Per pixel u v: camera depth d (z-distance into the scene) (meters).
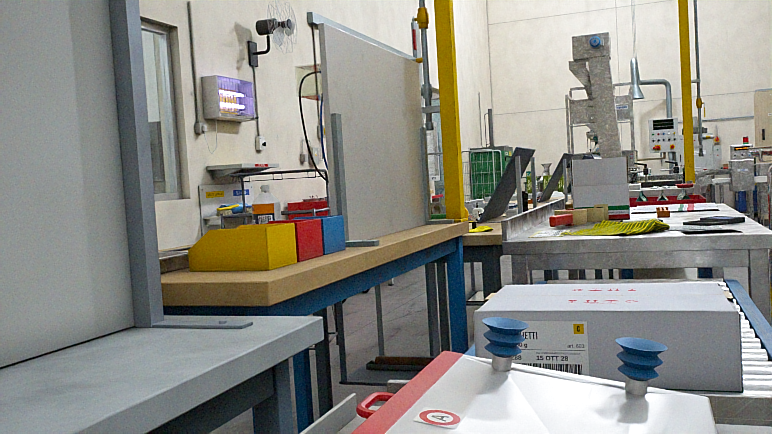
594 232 2.121
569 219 2.423
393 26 9.413
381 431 0.471
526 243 2.069
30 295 0.904
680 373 0.790
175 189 5.134
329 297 1.405
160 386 0.740
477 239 2.372
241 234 1.287
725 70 13.487
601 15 14.159
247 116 5.674
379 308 3.043
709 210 2.813
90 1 1.022
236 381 0.853
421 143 2.253
